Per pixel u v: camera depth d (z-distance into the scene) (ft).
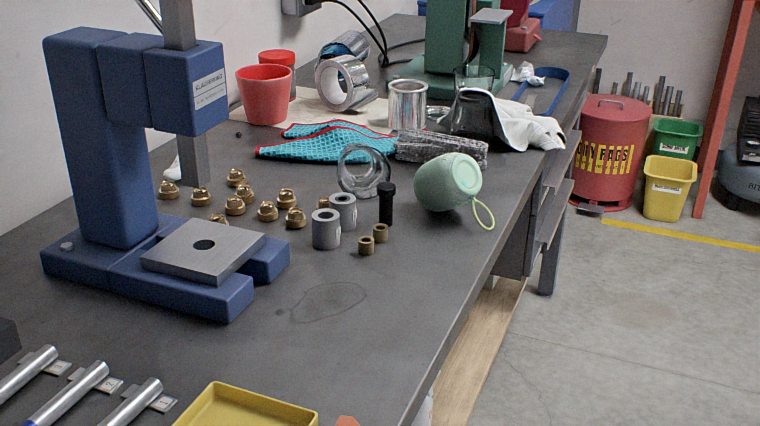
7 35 3.240
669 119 10.085
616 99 9.665
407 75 5.283
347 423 2.222
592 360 7.016
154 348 2.654
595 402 6.502
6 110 3.310
